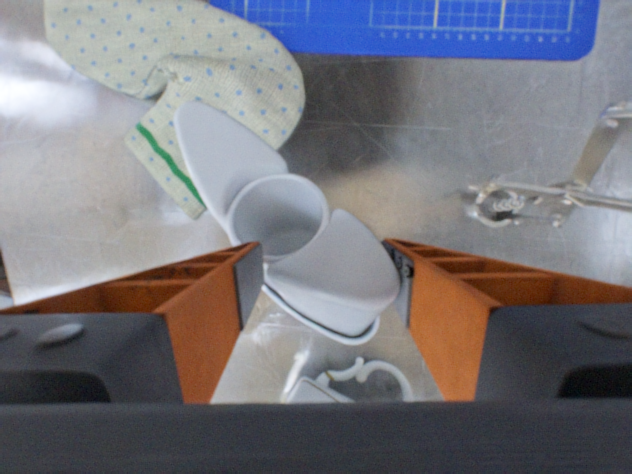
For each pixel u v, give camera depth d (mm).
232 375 231
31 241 232
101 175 225
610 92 200
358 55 208
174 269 66
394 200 214
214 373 55
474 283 51
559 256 210
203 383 50
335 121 212
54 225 230
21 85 223
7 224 232
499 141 206
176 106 202
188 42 205
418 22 202
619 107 87
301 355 226
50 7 209
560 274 50
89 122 222
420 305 63
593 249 208
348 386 226
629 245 206
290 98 200
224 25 201
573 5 195
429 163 210
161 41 206
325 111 212
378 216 215
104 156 224
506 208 188
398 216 214
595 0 194
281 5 206
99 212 227
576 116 202
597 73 199
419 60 205
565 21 196
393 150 211
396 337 221
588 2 195
